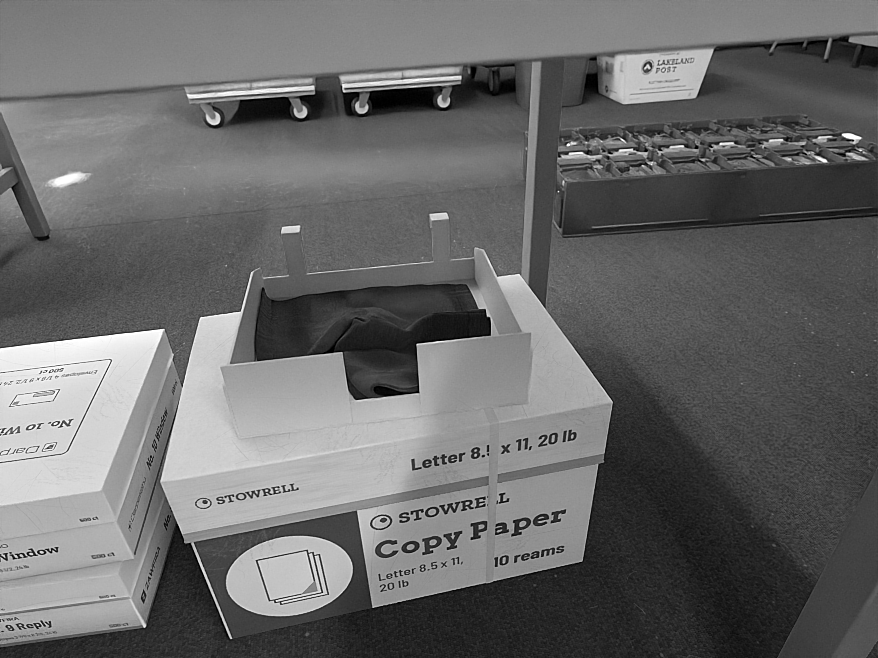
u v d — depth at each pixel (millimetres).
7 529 603
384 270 817
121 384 747
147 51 155
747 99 2861
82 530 625
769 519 808
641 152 1768
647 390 1047
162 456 789
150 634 701
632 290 1347
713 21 184
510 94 3147
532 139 914
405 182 2024
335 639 688
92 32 150
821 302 1274
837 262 1425
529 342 572
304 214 1809
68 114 3121
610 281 1386
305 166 2215
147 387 760
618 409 1008
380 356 664
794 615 693
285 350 701
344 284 820
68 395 731
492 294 731
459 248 1567
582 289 1359
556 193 1638
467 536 683
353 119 2805
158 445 779
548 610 709
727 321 1225
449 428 588
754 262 1440
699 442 935
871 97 2805
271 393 561
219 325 768
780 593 717
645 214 1583
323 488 589
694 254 1488
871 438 929
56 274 1522
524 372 591
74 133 2770
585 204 1552
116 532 635
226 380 546
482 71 3749
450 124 2661
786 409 993
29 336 1273
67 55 152
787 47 4109
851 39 3360
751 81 3206
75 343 831
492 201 1845
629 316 1254
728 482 865
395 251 1565
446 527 667
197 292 1413
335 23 161
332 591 684
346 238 1647
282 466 563
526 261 1025
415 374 630
